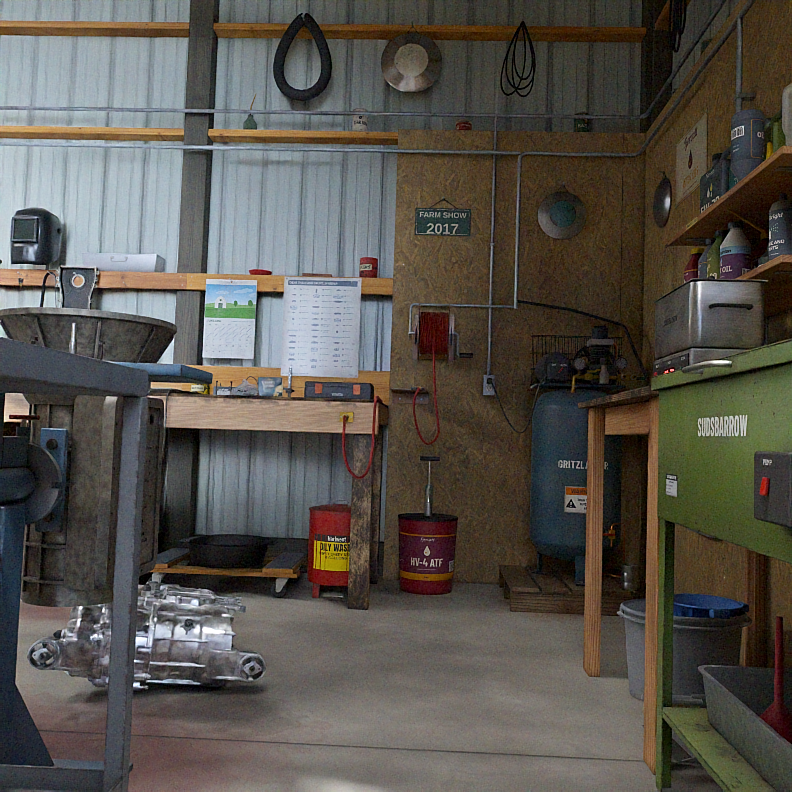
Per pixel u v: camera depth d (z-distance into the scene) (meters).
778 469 1.067
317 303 4.258
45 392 1.263
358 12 4.486
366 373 4.230
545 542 3.666
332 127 4.458
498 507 4.161
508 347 4.206
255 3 4.515
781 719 1.547
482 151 4.207
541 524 3.692
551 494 3.656
